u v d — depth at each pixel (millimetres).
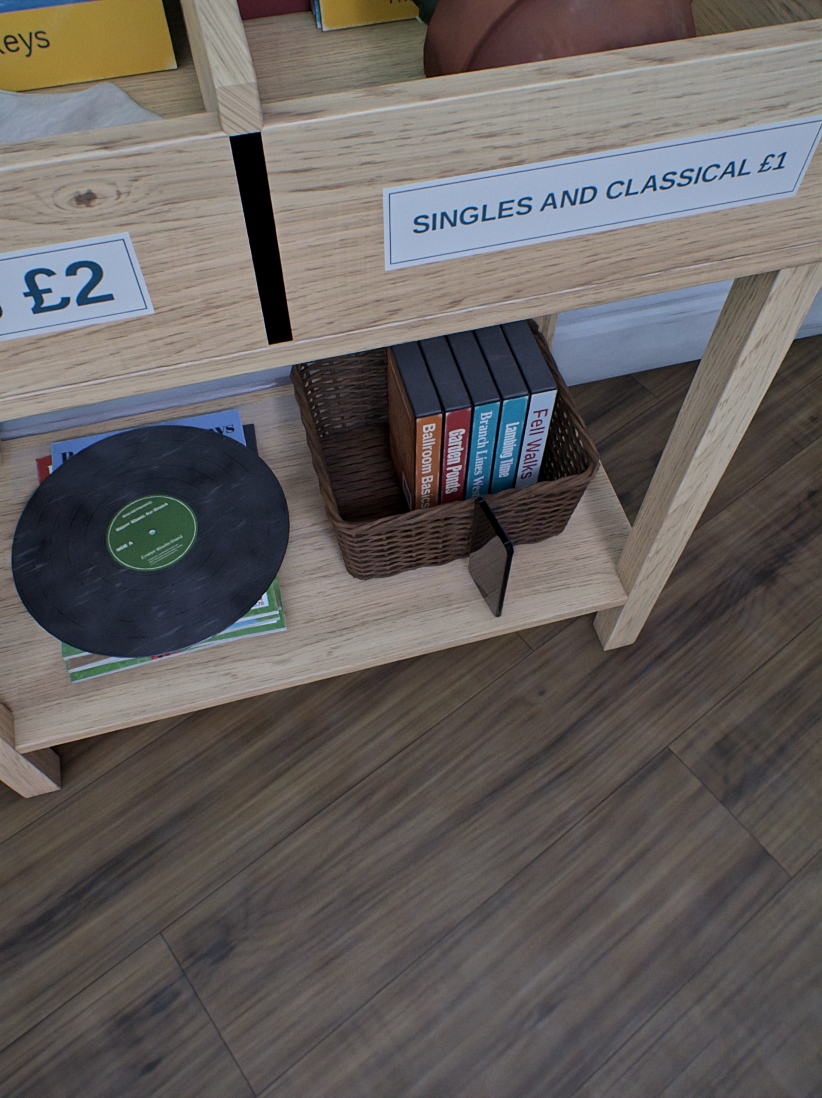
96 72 612
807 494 1195
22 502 1013
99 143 372
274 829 962
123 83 615
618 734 1020
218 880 934
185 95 609
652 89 415
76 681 897
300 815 970
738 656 1072
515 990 883
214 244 422
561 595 956
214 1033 861
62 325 438
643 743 1015
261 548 950
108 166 375
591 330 1202
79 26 589
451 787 987
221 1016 869
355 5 642
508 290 501
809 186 495
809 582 1125
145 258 419
